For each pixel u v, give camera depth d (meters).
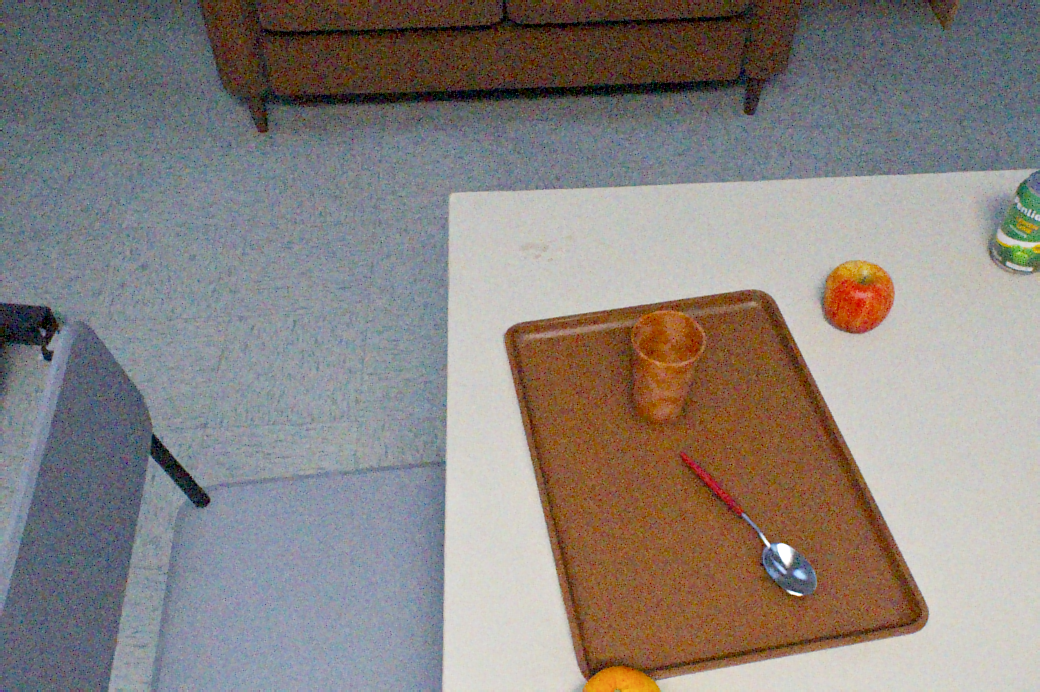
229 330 2.151
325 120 2.656
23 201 2.447
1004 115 2.621
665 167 2.503
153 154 2.566
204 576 1.255
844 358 1.097
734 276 1.185
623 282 1.181
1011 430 1.028
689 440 1.020
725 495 0.957
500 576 0.925
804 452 1.008
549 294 1.170
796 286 1.172
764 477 0.989
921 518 0.960
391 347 2.111
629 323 1.129
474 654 0.875
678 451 1.011
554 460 1.006
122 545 1.068
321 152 2.564
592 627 0.885
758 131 2.595
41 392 2.043
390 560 1.265
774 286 1.173
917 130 2.584
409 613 1.216
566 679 0.859
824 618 0.889
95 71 2.822
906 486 0.985
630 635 0.880
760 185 1.297
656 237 1.234
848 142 2.556
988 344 1.107
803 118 2.628
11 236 2.363
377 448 1.935
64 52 2.889
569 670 0.864
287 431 1.966
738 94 2.706
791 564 0.922
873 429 1.031
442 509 1.314
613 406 1.051
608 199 1.284
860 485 0.964
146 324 2.166
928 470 0.997
